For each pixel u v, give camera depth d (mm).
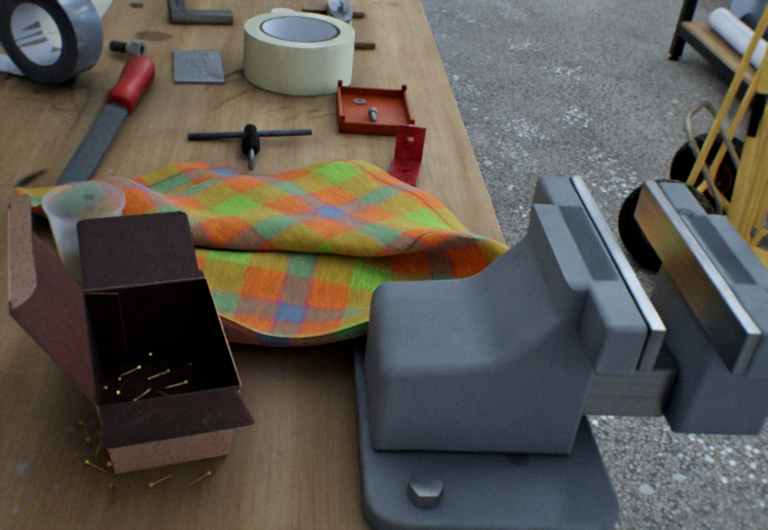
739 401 445
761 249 2495
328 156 768
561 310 407
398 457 450
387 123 809
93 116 794
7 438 456
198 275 503
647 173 2900
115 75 880
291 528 423
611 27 4257
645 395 461
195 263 508
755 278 415
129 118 798
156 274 498
